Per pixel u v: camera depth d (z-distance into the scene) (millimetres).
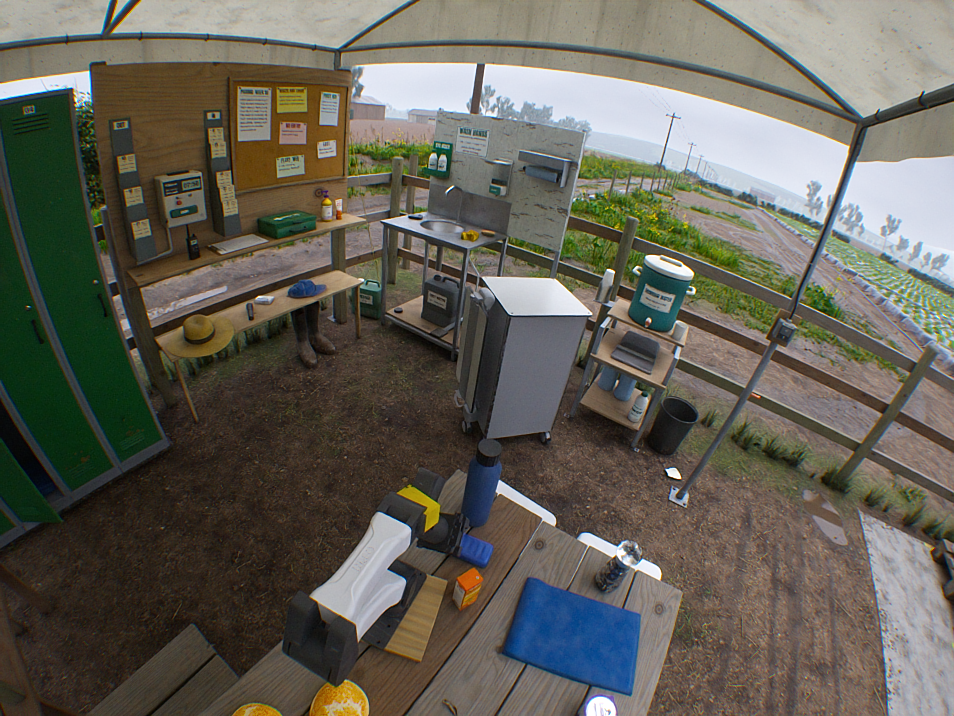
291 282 2901
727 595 1494
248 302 2248
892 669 1008
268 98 1751
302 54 1923
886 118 716
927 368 1560
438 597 760
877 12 420
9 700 370
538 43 1475
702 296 5103
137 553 1236
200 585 1226
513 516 990
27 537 1055
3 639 492
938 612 1197
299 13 1503
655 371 2163
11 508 964
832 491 2117
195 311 2263
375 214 3387
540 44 1472
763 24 908
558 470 2115
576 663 666
